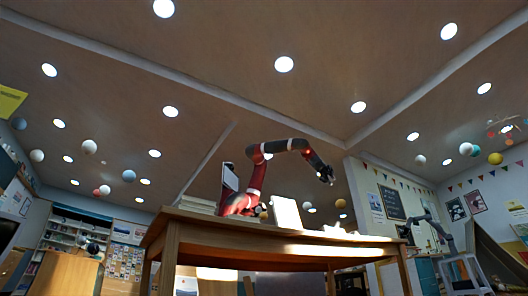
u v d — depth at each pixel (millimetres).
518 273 3468
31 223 4813
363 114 3426
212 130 3697
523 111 3278
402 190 4497
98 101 3074
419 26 2197
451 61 2497
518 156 4121
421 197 4931
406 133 3822
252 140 3931
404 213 4030
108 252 5538
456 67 2421
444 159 4637
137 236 6326
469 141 4061
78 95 2945
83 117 3334
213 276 1845
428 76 2772
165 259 661
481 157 4646
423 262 2536
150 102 3153
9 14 1824
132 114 3337
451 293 2235
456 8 1966
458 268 3311
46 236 4775
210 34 2366
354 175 3735
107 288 5097
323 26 2298
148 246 1205
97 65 2351
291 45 2496
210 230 807
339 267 1728
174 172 4812
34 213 4964
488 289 2132
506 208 4066
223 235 822
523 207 3847
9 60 2333
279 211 1174
